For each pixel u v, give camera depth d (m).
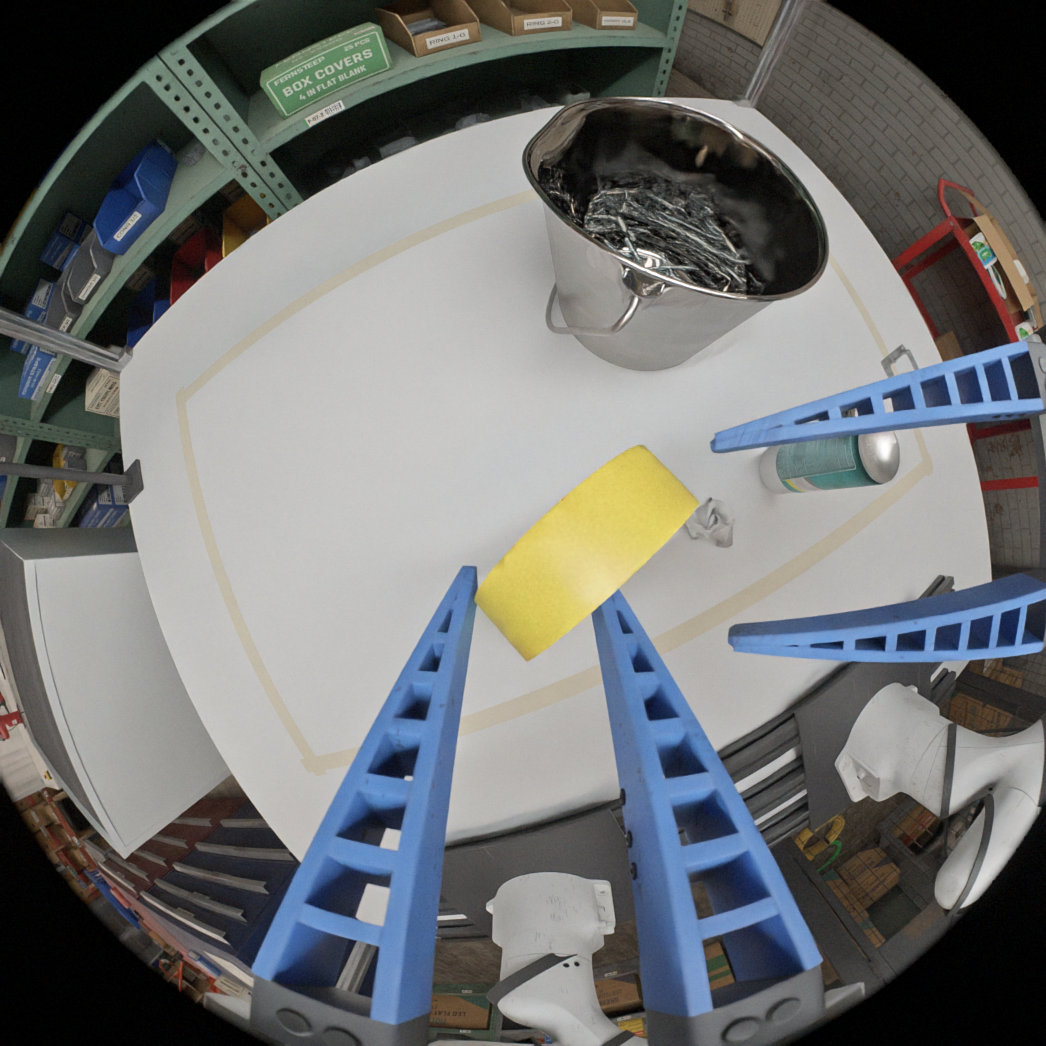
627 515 0.081
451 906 0.394
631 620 0.088
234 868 0.628
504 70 0.638
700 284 0.424
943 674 0.398
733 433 0.086
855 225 0.429
